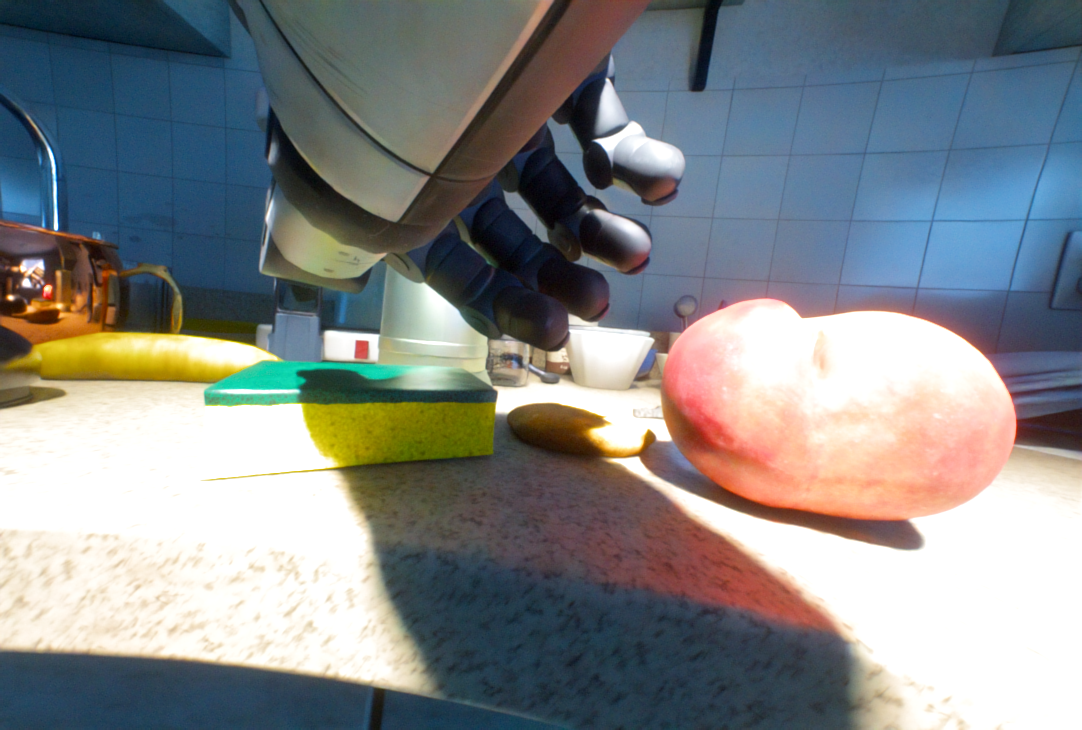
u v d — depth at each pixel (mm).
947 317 642
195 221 789
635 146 128
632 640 86
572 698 88
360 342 415
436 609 91
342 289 110
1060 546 149
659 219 684
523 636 89
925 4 636
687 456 147
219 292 759
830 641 83
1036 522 170
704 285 679
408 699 121
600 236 138
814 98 651
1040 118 622
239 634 97
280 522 101
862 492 117
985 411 105
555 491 135
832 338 122
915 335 114
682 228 680
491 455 168
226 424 122
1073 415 606
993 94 627
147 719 130
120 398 215
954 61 630
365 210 59
